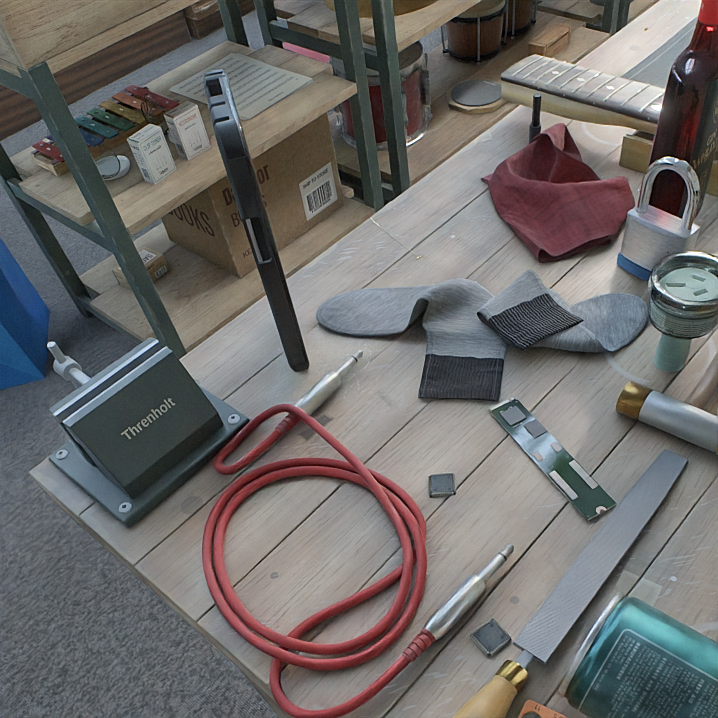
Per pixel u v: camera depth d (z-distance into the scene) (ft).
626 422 1.501
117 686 4.439
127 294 6.173
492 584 1.309
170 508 1.477
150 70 9.411
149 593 4.806
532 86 2.081
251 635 1.257
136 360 1.444
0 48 3.881
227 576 1.356
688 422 1.410
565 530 1.363
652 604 1.259
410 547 1.332
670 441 1.463
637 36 2.484
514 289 1.702
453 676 1.216
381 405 1.591
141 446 1.434
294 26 6.214
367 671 1.234
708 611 1.242
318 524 1.421
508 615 1.272
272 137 5.306
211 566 1.367
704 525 1.341
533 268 1.816
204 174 5.074
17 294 5.987
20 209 5.623
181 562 1.397
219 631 1.304
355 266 1.885
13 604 4.850
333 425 1.569
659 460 1.419
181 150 5.164
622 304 1.699
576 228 1.829
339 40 5.984
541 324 1.642
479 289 1.756
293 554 1.386
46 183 5.193
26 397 6.018
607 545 1.307
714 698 0.946
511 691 1.142
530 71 2.114
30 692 4.467
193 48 9.684
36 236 5.837
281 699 1.198
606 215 1.845
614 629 1.008
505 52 8.121
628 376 1.575
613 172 2.027
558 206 1.857
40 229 5.794
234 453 1.548
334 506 1.443
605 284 1.758
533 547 1.347
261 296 6.051
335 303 1.784
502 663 1.221
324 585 1.340
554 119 2.219
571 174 1.958
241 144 1.200
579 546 1.340
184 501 1.485
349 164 7.057
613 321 1.669
